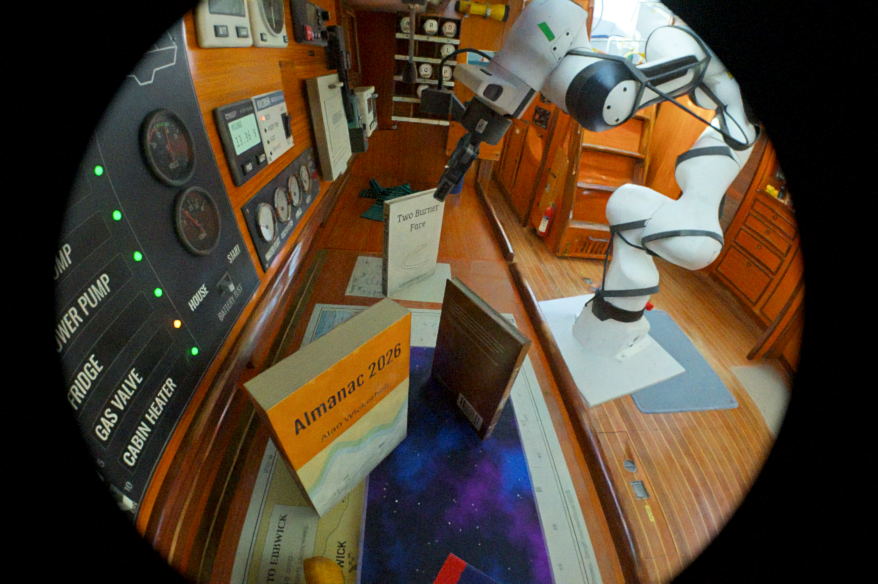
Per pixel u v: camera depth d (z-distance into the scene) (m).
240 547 0.316
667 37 0.436
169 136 0.223
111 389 0.171
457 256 0.871
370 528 0.351
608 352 0.777
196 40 0.243
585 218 2.662
